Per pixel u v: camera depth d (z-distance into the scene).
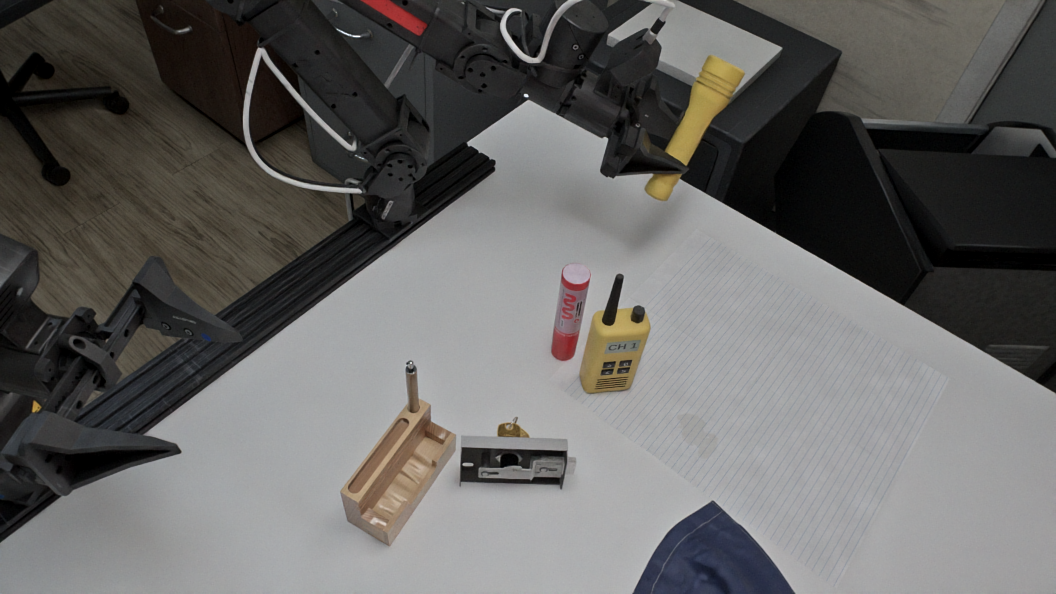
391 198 0.929
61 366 0.504
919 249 1.061
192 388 0.815
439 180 1.042
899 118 1.615
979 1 1.388
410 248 0.983
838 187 1.275
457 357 0.882
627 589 0.727
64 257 1.833
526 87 0.813
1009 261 1.038
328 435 0.808
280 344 0.876
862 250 1.191
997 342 1.188
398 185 0.901
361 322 0.903
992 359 0.933
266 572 0.713
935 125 1.393
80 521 0.730
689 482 0.802
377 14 0.746
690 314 0.945
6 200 1.937
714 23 1.568
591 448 0.819
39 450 0.455
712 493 0.795
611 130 0.828
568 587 0.724
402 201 0.940
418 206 0.994
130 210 1.944
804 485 0.808
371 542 0.739
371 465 0.724
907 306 1.112
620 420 0.843
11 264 0.449
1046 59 1.370
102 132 2.124
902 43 1.523
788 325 0.944
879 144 1.442
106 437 0.468
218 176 2.043
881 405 0.879
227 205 1.978
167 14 1.949
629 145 0.798
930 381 0.905
